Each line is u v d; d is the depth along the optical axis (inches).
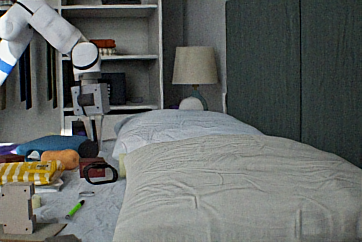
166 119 62.29
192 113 65.30
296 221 28.31
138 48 147.32
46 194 46.28
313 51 51.50
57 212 40.40
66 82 137.73
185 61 98.51
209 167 32.70
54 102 129.05
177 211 28.07
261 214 28.23
